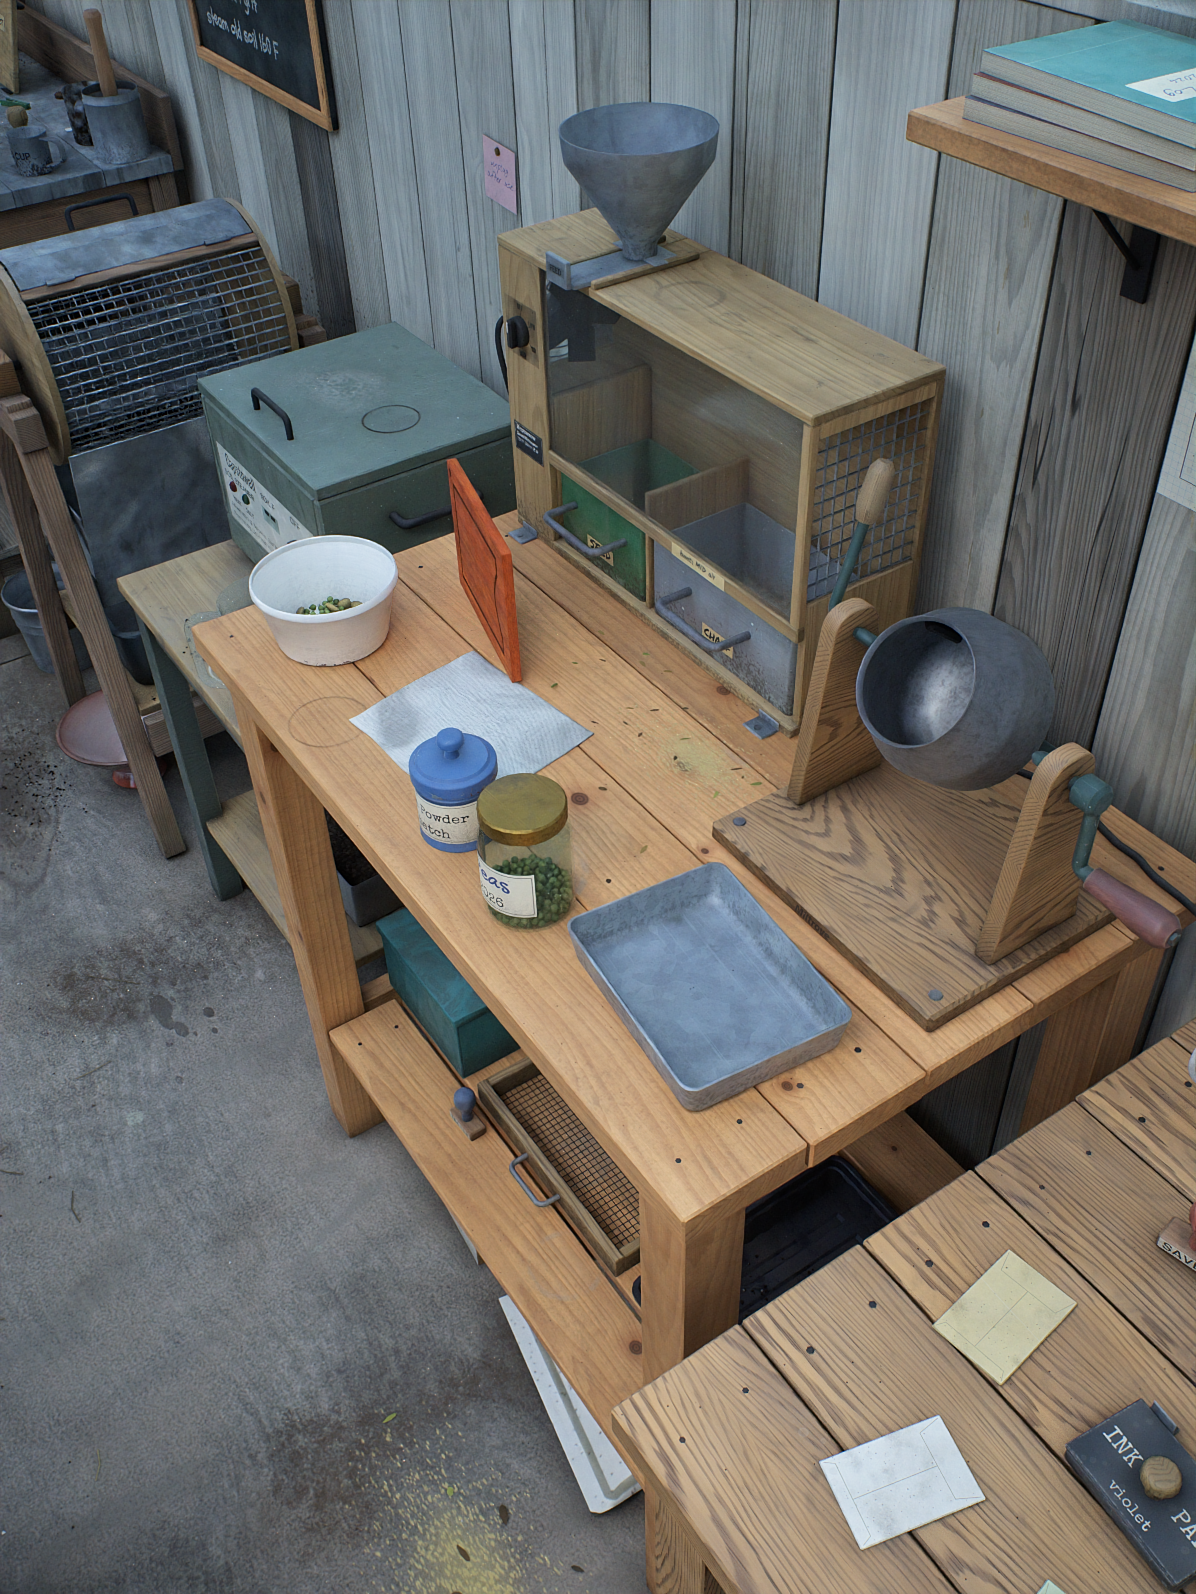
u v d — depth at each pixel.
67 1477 1.773
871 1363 1.032
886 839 1.296
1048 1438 0.989
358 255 2.319
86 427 2.375
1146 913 1.067
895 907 1.234
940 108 1.037
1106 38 1.006
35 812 2.678
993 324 1.274
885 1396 1.014
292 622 1.493
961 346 1.315
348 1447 1.790
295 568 1.592
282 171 2.441
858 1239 1.709
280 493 1.860
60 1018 2.312
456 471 1.537
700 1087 1.077
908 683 1.245
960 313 1.301
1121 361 1.176
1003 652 1.116
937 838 1.295
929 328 1.340
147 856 2.583
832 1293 1.073
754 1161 1.076
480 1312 1.917
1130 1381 1.017
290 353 2.022
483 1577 1.673
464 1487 1.750
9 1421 1.827
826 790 1.343
